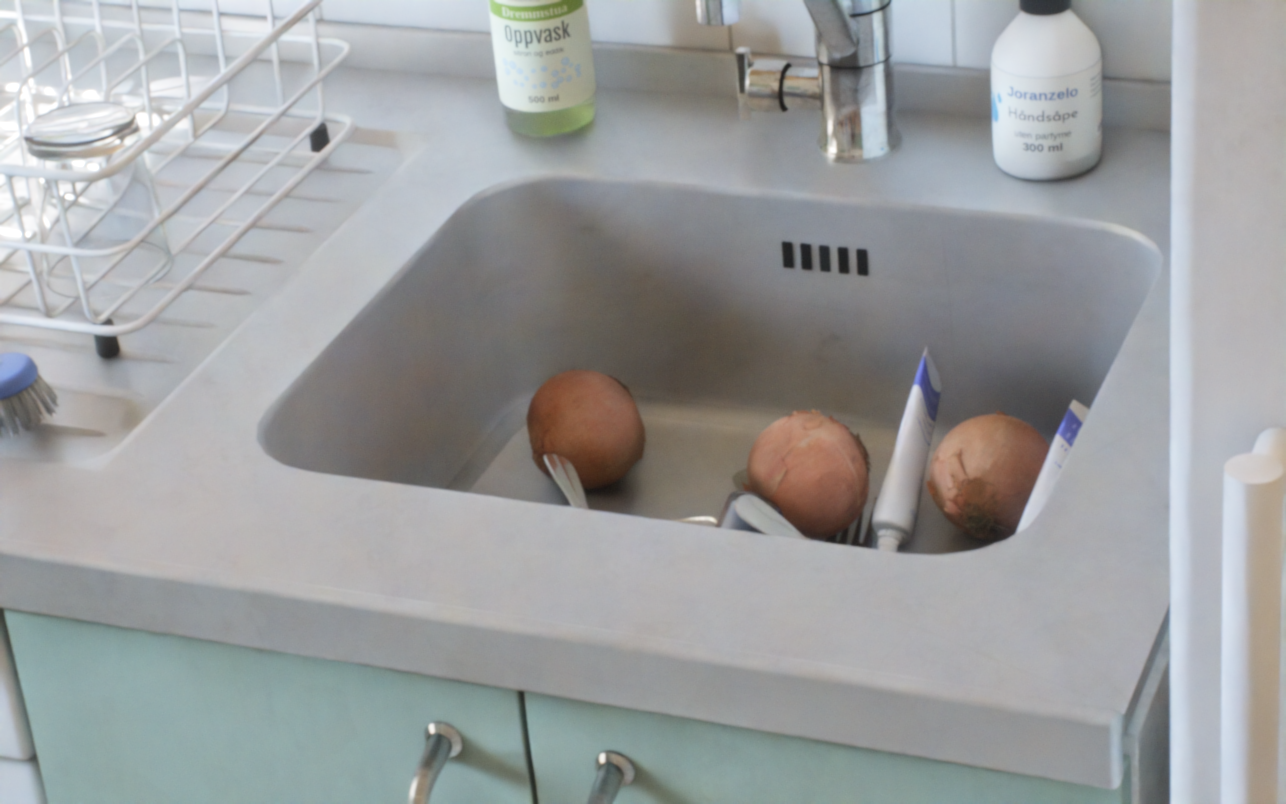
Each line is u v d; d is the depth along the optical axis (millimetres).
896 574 1394
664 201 1800
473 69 1960
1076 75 1712
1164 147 1772
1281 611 1174
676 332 1842
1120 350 1569
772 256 1789
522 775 1447
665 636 1366
